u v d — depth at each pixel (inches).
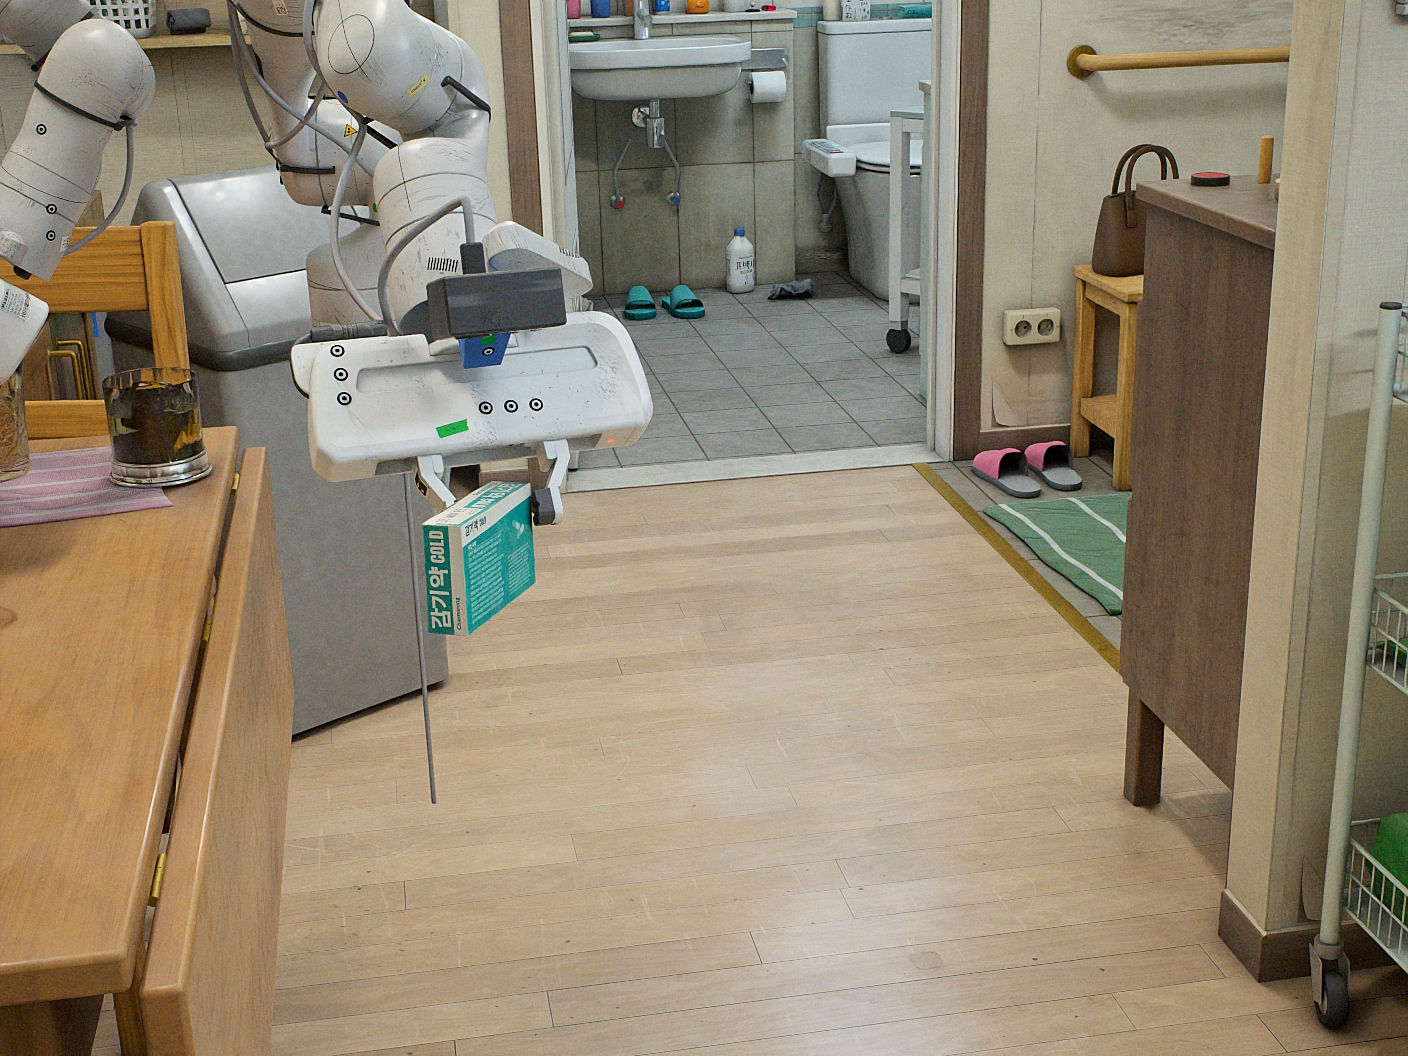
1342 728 77.79
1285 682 79.96
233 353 102.73
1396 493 77.99
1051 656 120.95
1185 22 153.50
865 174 217.75
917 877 94.56
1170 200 88.13
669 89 209.47
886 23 226.82
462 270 39.63
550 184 150.99
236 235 105.71
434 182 42.77
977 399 160.77
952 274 156.64
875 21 226.80
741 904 92.54
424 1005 84.91
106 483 65.85
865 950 88.22
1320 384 75.60
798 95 235.07
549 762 108.28
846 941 89.02
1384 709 81.42
